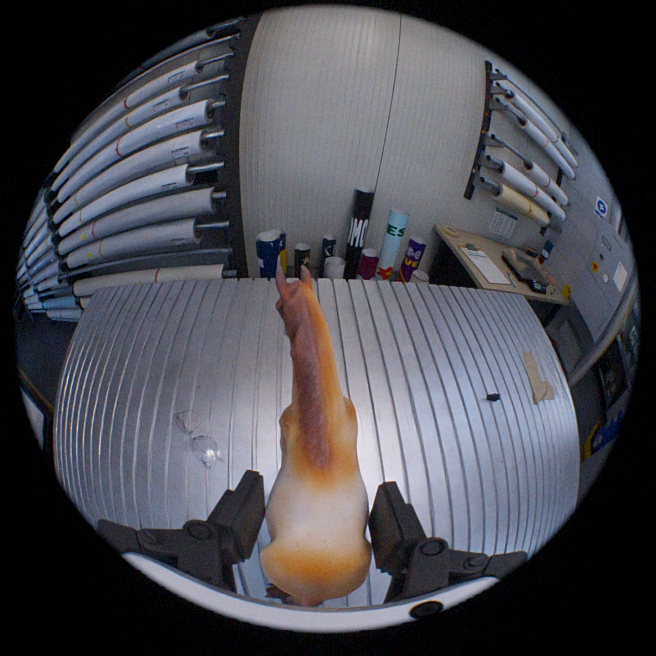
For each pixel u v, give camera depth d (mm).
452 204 1206
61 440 169
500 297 775
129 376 411
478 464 364
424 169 1047
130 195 694
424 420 438
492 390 490
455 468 360
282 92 690
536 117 348
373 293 682
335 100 751
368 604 123
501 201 937
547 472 283
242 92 647
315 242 1411
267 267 967
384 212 1271
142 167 616
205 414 401
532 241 1350
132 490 229
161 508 232
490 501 286
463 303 705
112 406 345
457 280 1283
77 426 251
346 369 510
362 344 559
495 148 837
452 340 593
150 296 590
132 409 361
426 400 470
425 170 1051
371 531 70
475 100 596
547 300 1009
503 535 190
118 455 272
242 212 1207
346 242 1326
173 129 533
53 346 1080
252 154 951
